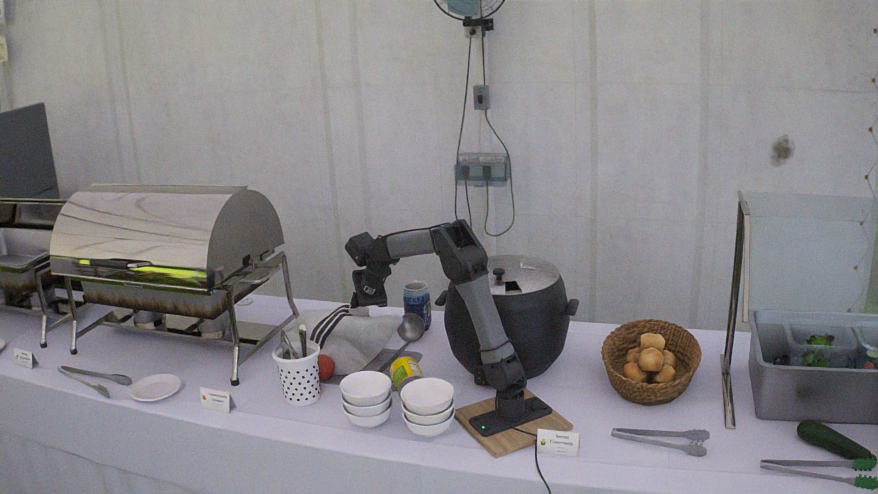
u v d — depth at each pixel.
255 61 3.318
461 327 1.743
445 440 1.557
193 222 1.780
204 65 3.418
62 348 2.080
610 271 3.091
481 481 1.446
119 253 1.830
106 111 3.714
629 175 2.930
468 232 1.578
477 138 3.095
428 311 2.076
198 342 2.097
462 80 3.036
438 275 3.371
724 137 2.753
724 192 2.821
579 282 3.159
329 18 3.134
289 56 3.256
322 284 3.600
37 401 1.892
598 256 3.090
